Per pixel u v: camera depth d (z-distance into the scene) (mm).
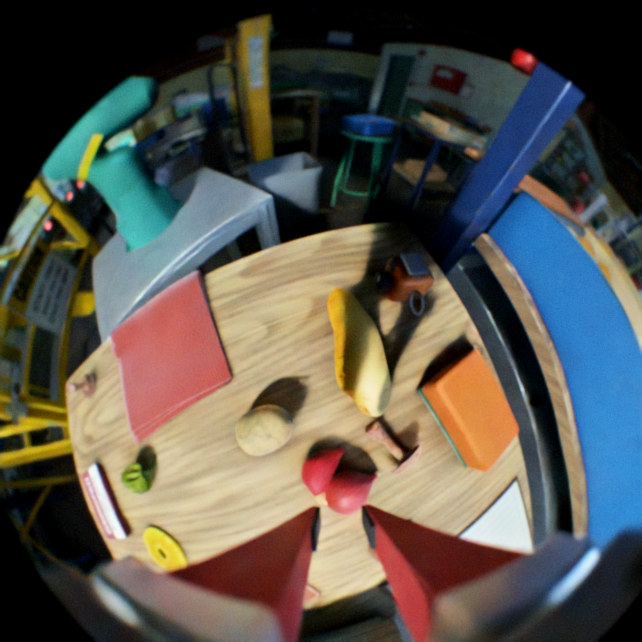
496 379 228
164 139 1142
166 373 177
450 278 402
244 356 199
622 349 93
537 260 175
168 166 1442
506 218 184
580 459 170
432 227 1403
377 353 170
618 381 105
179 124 677
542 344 207
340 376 175
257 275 219
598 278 100
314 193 1006
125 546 116
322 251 235
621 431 100
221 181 326
